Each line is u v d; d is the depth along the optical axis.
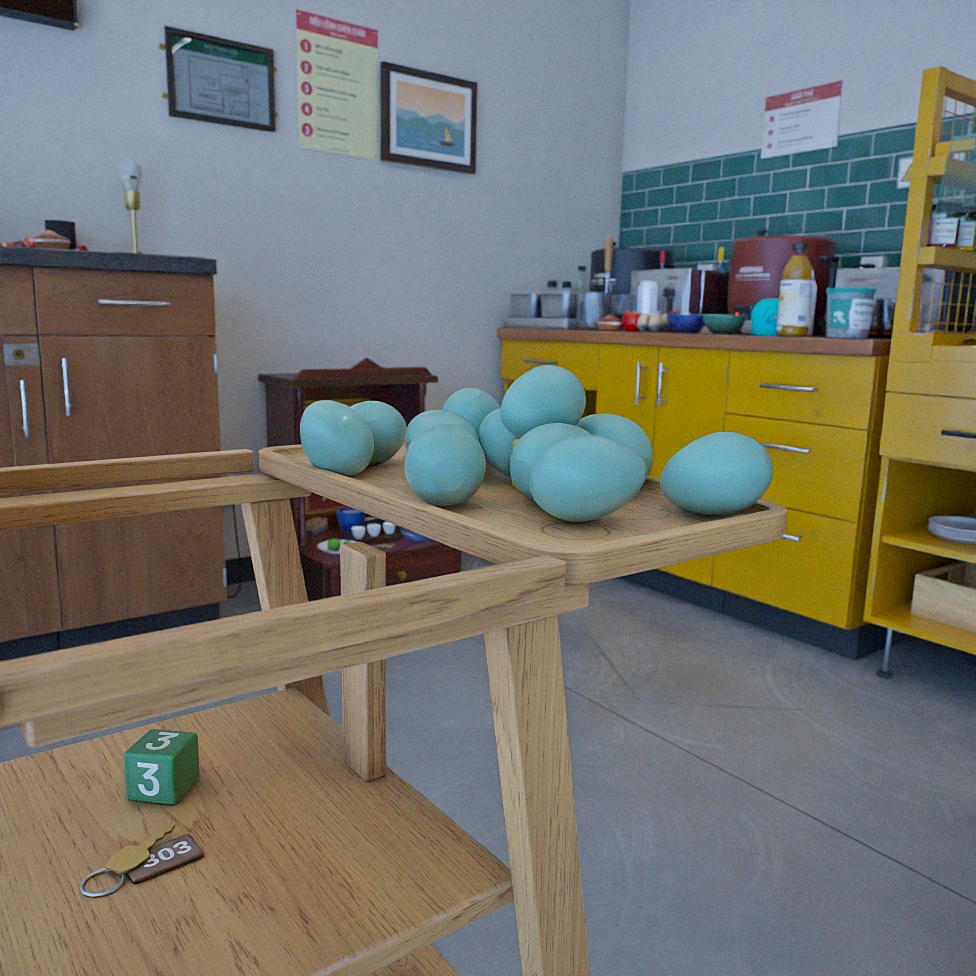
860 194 2.817
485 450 0.713
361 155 2.906
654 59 3.445
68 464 0.708
